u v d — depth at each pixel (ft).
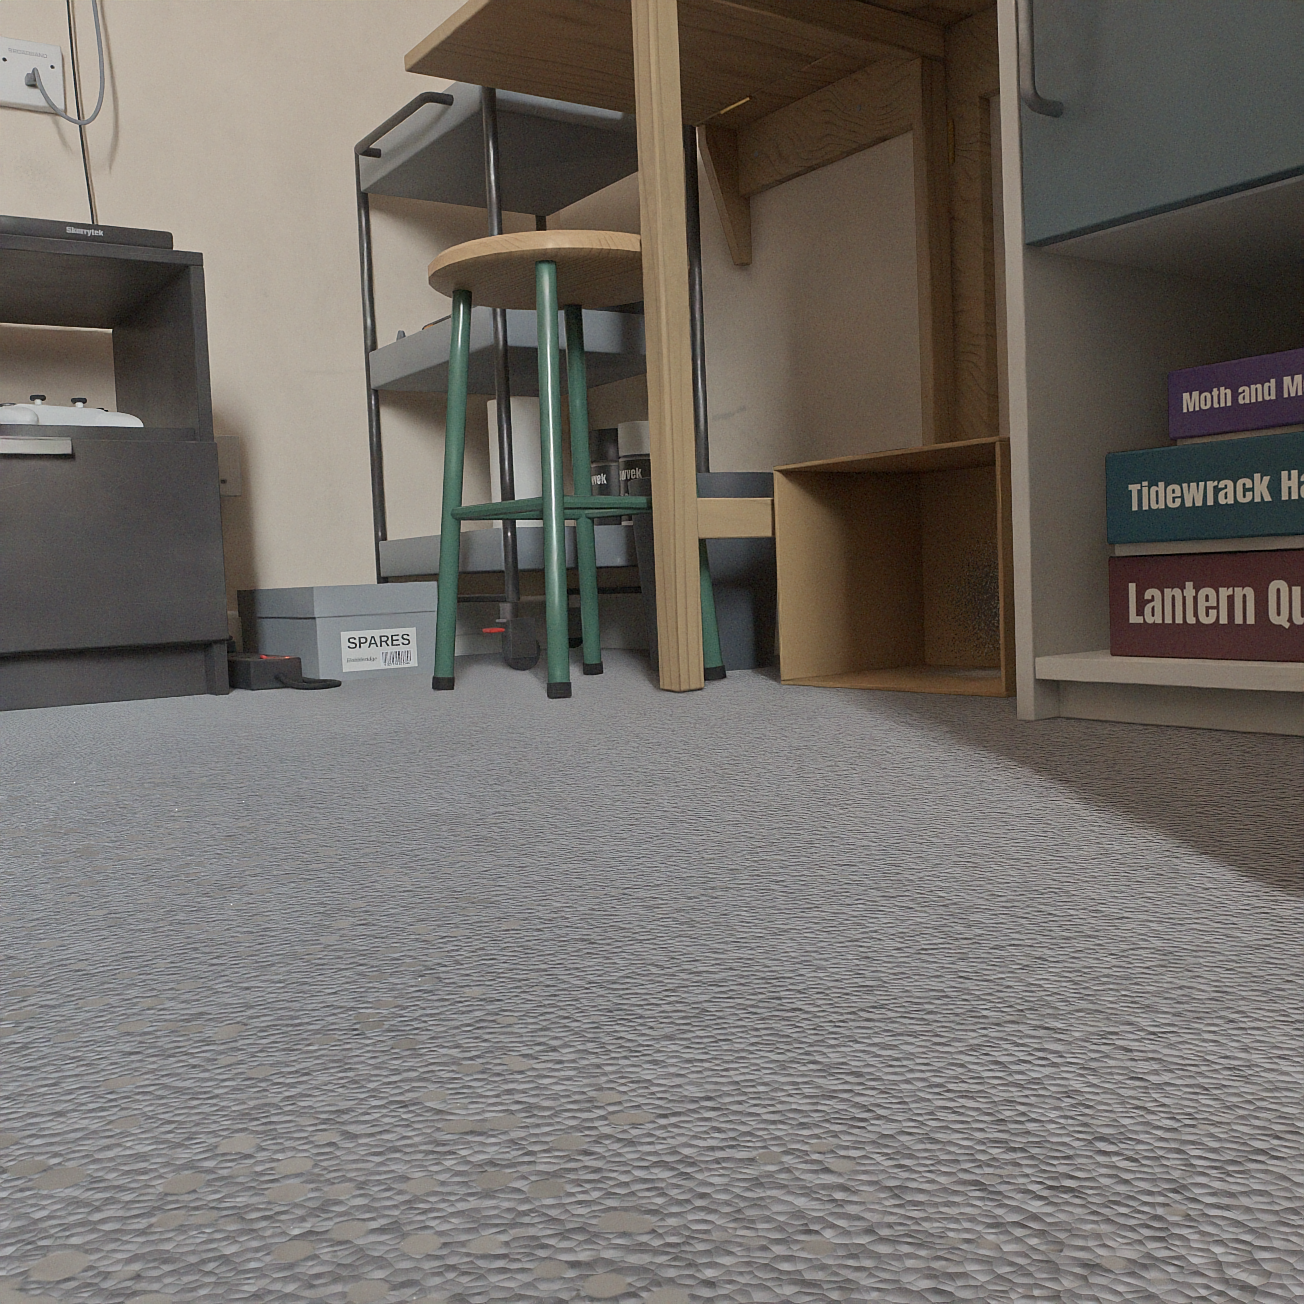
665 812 2.111
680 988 1.209
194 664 4.975
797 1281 0.699
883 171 5.245
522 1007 1.173
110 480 4.618
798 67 5.182
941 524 4.686
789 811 2.074
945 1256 0.718
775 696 3.976
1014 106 3.011
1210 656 2.800
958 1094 0.939
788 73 5.242
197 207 6.200
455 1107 0.948
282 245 6.435
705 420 6.007
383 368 6.386
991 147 4.788
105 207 5.969
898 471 4.590
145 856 1.923
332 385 6.601
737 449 6.148
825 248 5.556
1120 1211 0.758
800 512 4.392
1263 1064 0.966
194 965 1.346
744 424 6.092
